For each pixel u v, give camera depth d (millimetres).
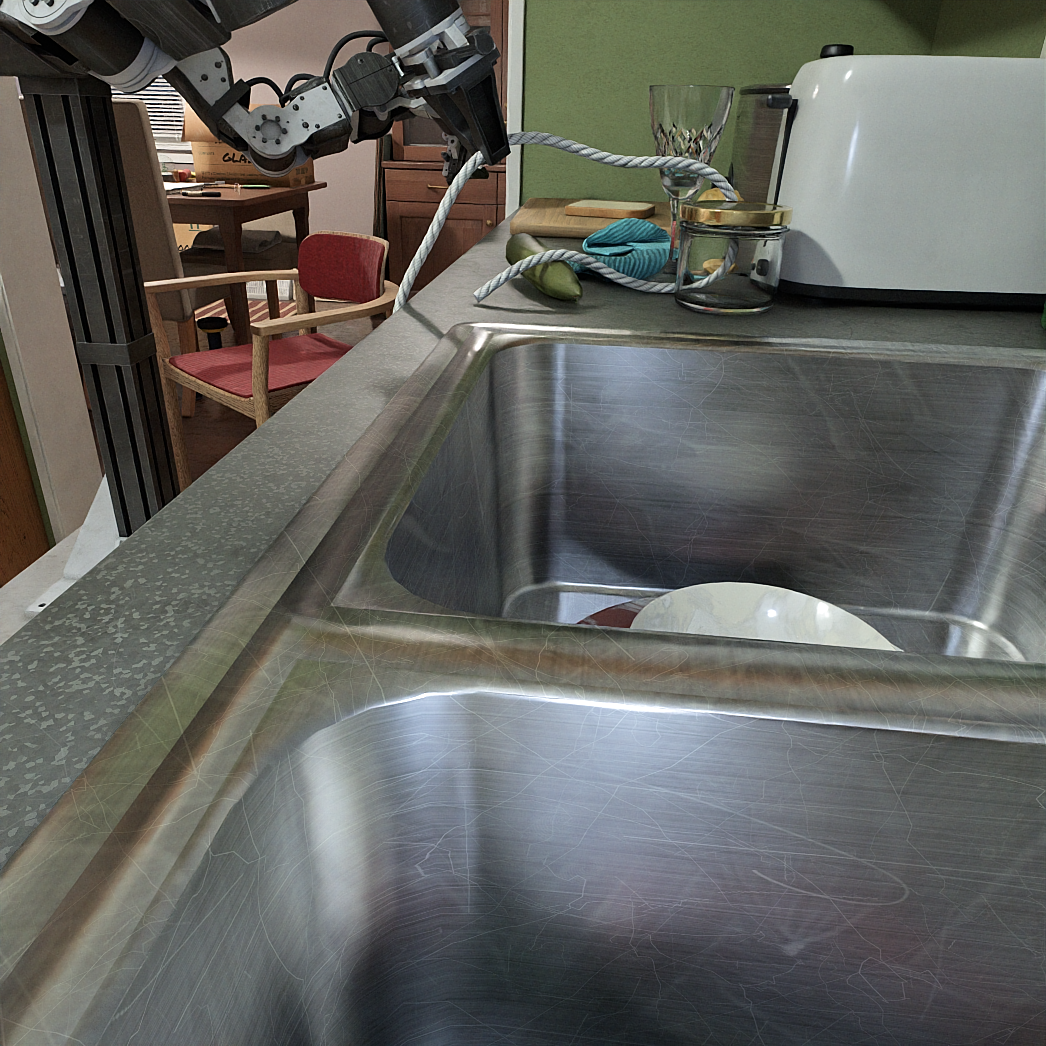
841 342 573
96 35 577
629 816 232
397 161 4299
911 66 626
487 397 521
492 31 4035
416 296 698
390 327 596
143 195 2739
